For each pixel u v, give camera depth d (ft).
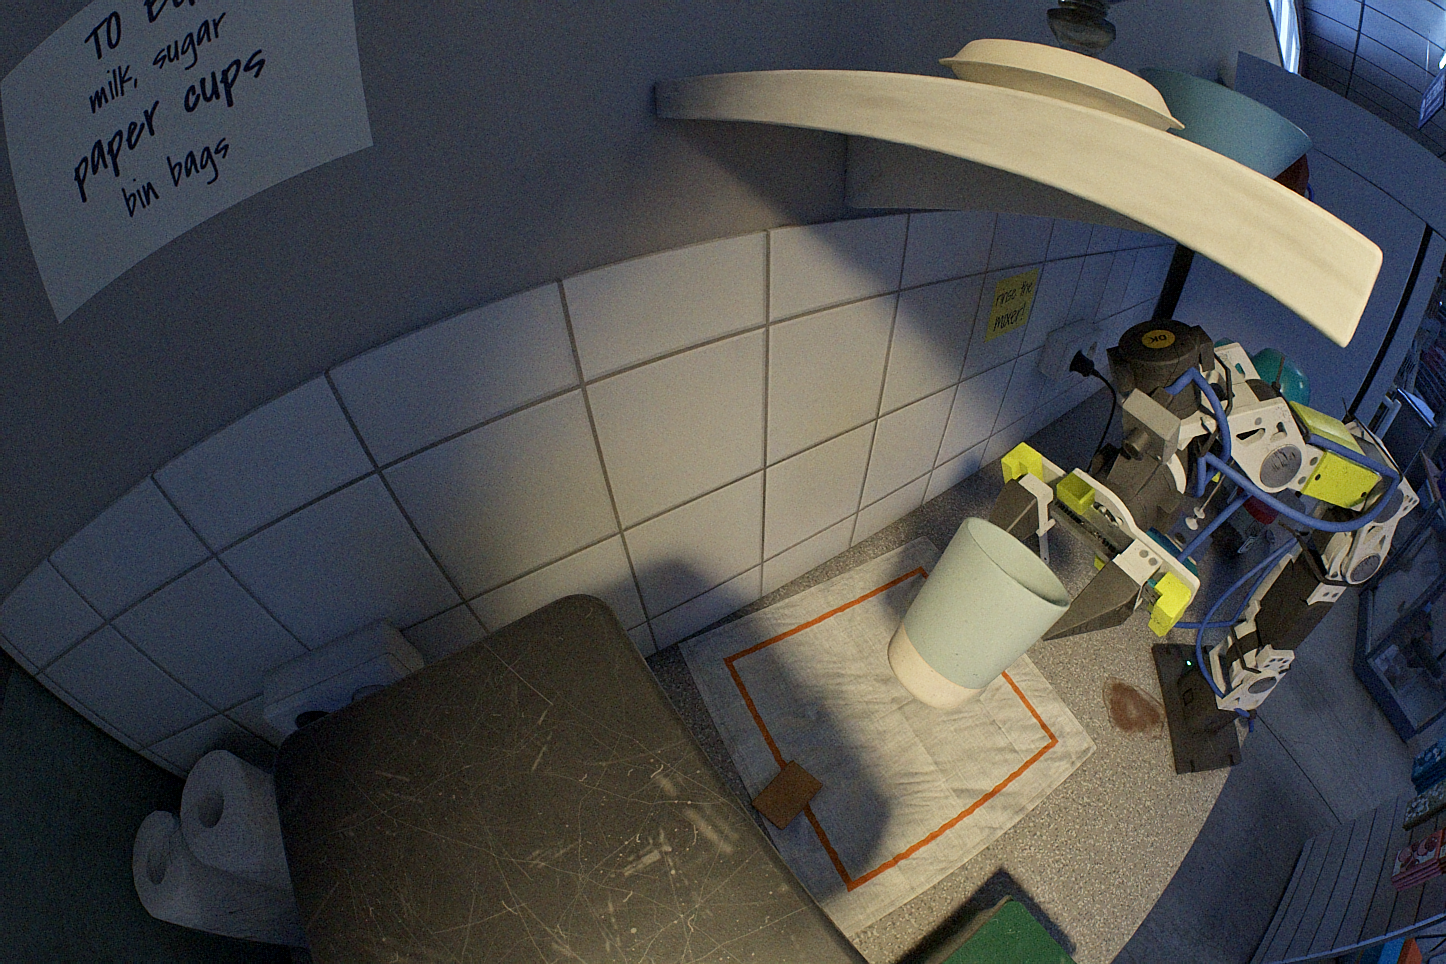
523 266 0.800
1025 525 0.975
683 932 0.388
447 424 0.875
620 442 1.139
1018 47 0.318
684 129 0.779
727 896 0.417
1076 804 1.250
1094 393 2.970
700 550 1.557
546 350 0.903
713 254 0.960
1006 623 0.723
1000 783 1.359
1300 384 0.964
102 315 0.342
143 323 0.412
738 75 0.515
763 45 0.722
